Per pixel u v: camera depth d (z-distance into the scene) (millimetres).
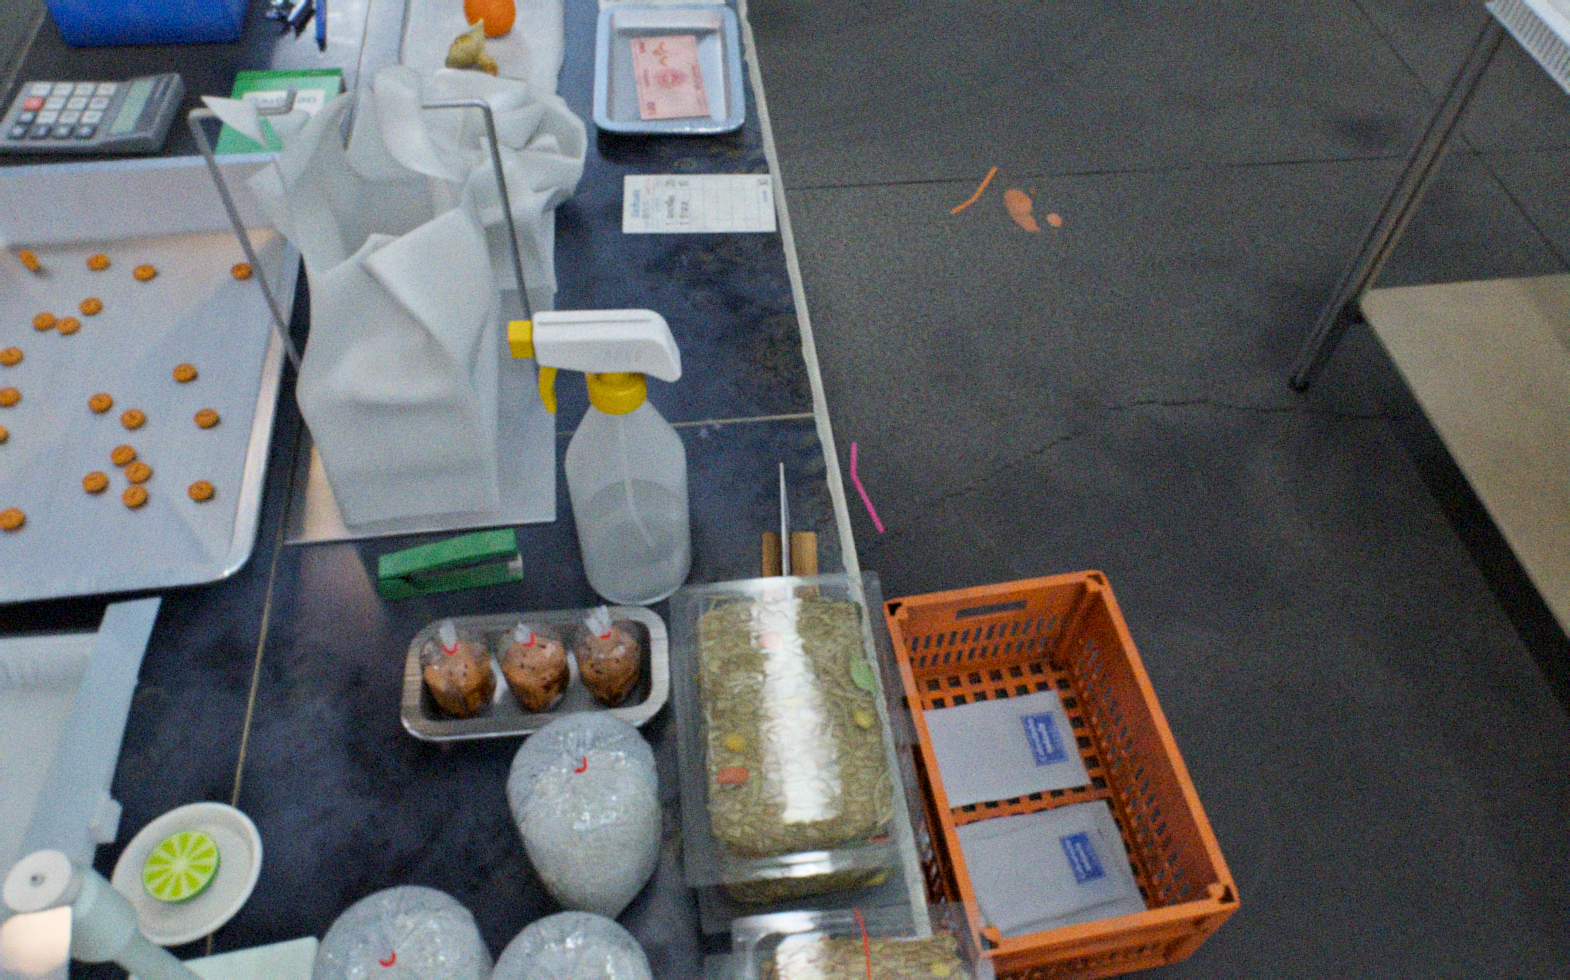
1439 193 2721
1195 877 1506
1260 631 1950
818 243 2507
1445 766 1813
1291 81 2984
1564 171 2798
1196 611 1969
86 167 1022
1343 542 2074
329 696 785
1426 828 1749
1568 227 2665
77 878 419
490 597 840
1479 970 1623
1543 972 1625
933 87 2892
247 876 705
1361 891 1684
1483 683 1909
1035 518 2075
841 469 2123
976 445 2174
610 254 1073
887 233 2539
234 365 961
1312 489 2147
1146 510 2098
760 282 1059
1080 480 2134
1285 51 3071
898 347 2324
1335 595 2003
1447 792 1786
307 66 1234
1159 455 2180
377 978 563
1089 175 2701
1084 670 1804
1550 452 1920
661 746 775
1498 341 2079
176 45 1247
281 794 742
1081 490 2120
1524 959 1635
